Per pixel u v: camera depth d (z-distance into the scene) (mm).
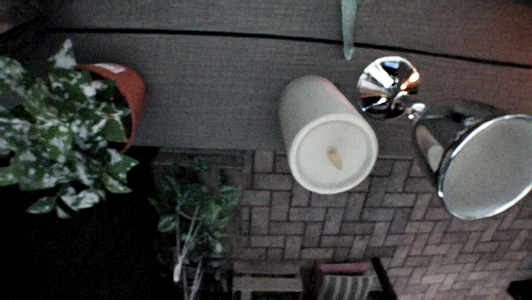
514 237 1902
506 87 332
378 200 1638
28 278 527
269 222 1663
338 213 1663
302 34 294
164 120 328
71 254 674
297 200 1599
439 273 2017
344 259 1851
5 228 473
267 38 295
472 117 167
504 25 297
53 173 188
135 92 269
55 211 612
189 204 985
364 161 234
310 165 236
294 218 1658
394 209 1679
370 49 304
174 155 1165
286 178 1528
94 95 186
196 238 1220
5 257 473
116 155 233
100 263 825
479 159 219
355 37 298
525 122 165
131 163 236
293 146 219
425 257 1913
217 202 1074
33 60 285
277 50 300
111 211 905
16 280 498
